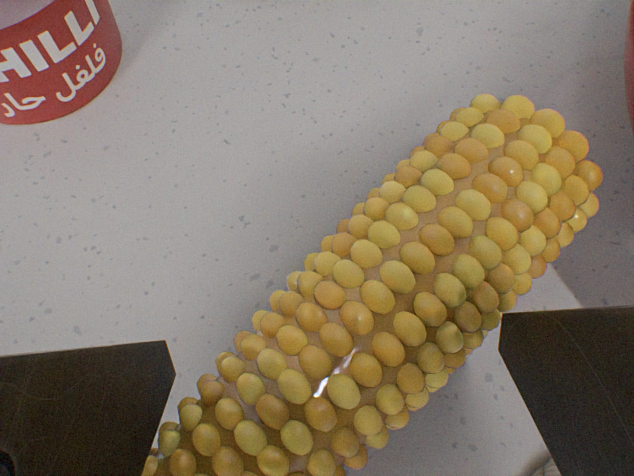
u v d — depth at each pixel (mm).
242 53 187
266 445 92
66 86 163
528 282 115
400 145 170
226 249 153
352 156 168
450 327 104
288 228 156
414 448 130
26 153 167
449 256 106
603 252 154
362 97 179
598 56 188
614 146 171
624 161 168
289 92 179
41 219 156
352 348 98
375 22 194
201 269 150
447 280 102
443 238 103
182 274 149
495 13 197
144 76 181
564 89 181
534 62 187
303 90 180
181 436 98
